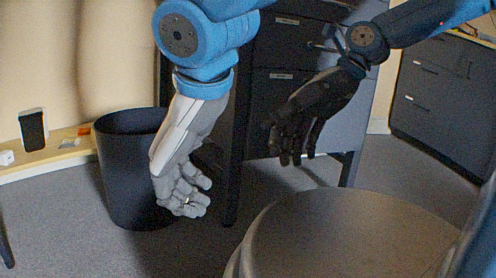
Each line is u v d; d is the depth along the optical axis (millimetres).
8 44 913
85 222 1044
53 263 894
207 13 239
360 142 1056
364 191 698
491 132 1350
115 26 1065
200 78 314
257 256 506
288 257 509
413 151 1856
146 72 1250
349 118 972
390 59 1683
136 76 1243
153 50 1199
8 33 884
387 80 1781
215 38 259
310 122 721
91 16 996
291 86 823
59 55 1043
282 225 571
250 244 532
